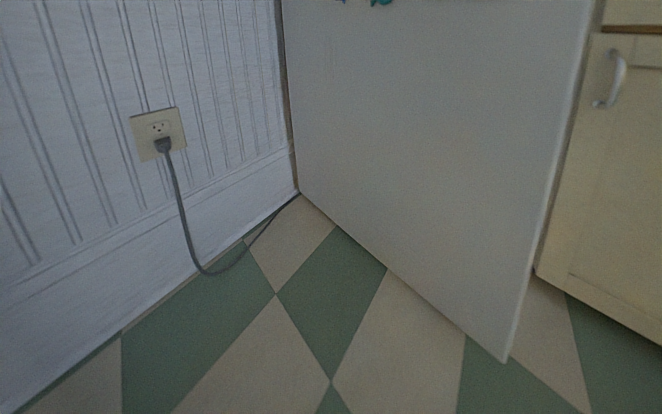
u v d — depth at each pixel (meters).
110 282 0.364
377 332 0.388
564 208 0.371
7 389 0.280
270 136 0.648
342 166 0.511
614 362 0.349
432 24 0.310
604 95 0.316
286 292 0.446
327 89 0.495
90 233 0.345
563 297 0.445
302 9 0.507
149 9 0.384
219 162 0.521
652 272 0.315
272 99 0.637
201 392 0.310
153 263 0.415
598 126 0.326
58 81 0.305
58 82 0.305
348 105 0.457
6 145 0.273
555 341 0.377
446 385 0.326
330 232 0.593
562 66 0.224
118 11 0.351
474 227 0.319
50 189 0.307
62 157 0.314
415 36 0.330
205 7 0.462
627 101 0.306
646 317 0.321
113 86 0.355
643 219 0.313
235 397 0.307
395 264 0.451
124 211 0.380
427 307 0.428
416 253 0.406
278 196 0.677
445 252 0.361
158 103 0.409
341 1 0.419
